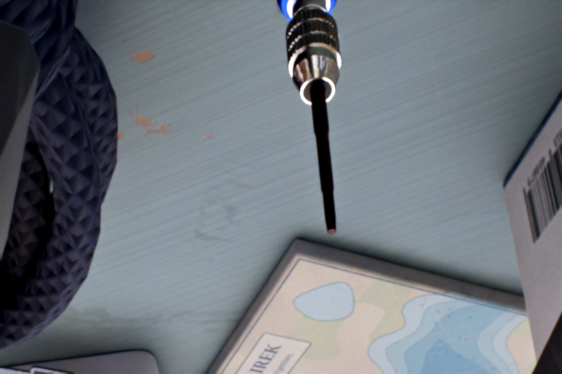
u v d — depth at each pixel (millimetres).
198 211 329
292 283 351
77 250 246
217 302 367
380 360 393
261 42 279
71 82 223
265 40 278
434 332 382
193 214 330
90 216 241
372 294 360
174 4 266
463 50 287
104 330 375
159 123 298
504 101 303
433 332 382
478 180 329
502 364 404
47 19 186
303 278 349
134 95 289
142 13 268
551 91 302
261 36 277
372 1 271
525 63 292
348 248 350
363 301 363
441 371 404
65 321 369
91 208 239
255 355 383
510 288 377
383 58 287
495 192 335
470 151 319
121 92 288
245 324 371
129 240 337
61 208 238
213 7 268
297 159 315
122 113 294
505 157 322
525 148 319
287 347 381
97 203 240
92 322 370
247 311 372
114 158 259
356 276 351
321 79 158
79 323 370
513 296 378
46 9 185
